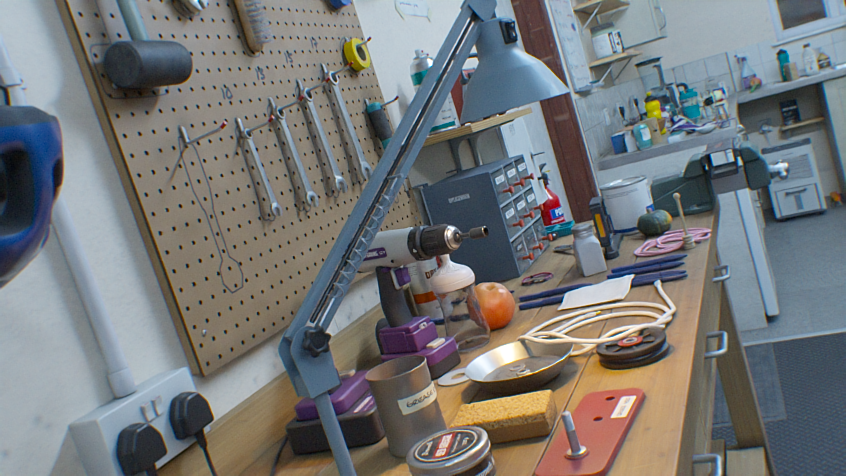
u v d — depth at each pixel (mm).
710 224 1606
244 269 1082
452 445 771
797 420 2520
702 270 1281
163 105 1008
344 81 1475
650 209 1662
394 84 1744
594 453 737
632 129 3719
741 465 1908
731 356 1942
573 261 1639
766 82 5520
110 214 922
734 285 3408
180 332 971
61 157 523
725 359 1949
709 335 1339
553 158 3323
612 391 871
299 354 683
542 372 944
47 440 783
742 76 5436
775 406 2644
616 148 3594
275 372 1135
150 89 993
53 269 834
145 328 931
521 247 1684
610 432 771
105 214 915
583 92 3692
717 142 1832
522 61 870
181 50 975
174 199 988
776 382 2831
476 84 879
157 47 938
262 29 1195
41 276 819
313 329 679
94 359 856
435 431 879
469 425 846
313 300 706
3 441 741
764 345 3193
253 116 1183
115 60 914
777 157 5068
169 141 1003
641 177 1747
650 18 4554
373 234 757
